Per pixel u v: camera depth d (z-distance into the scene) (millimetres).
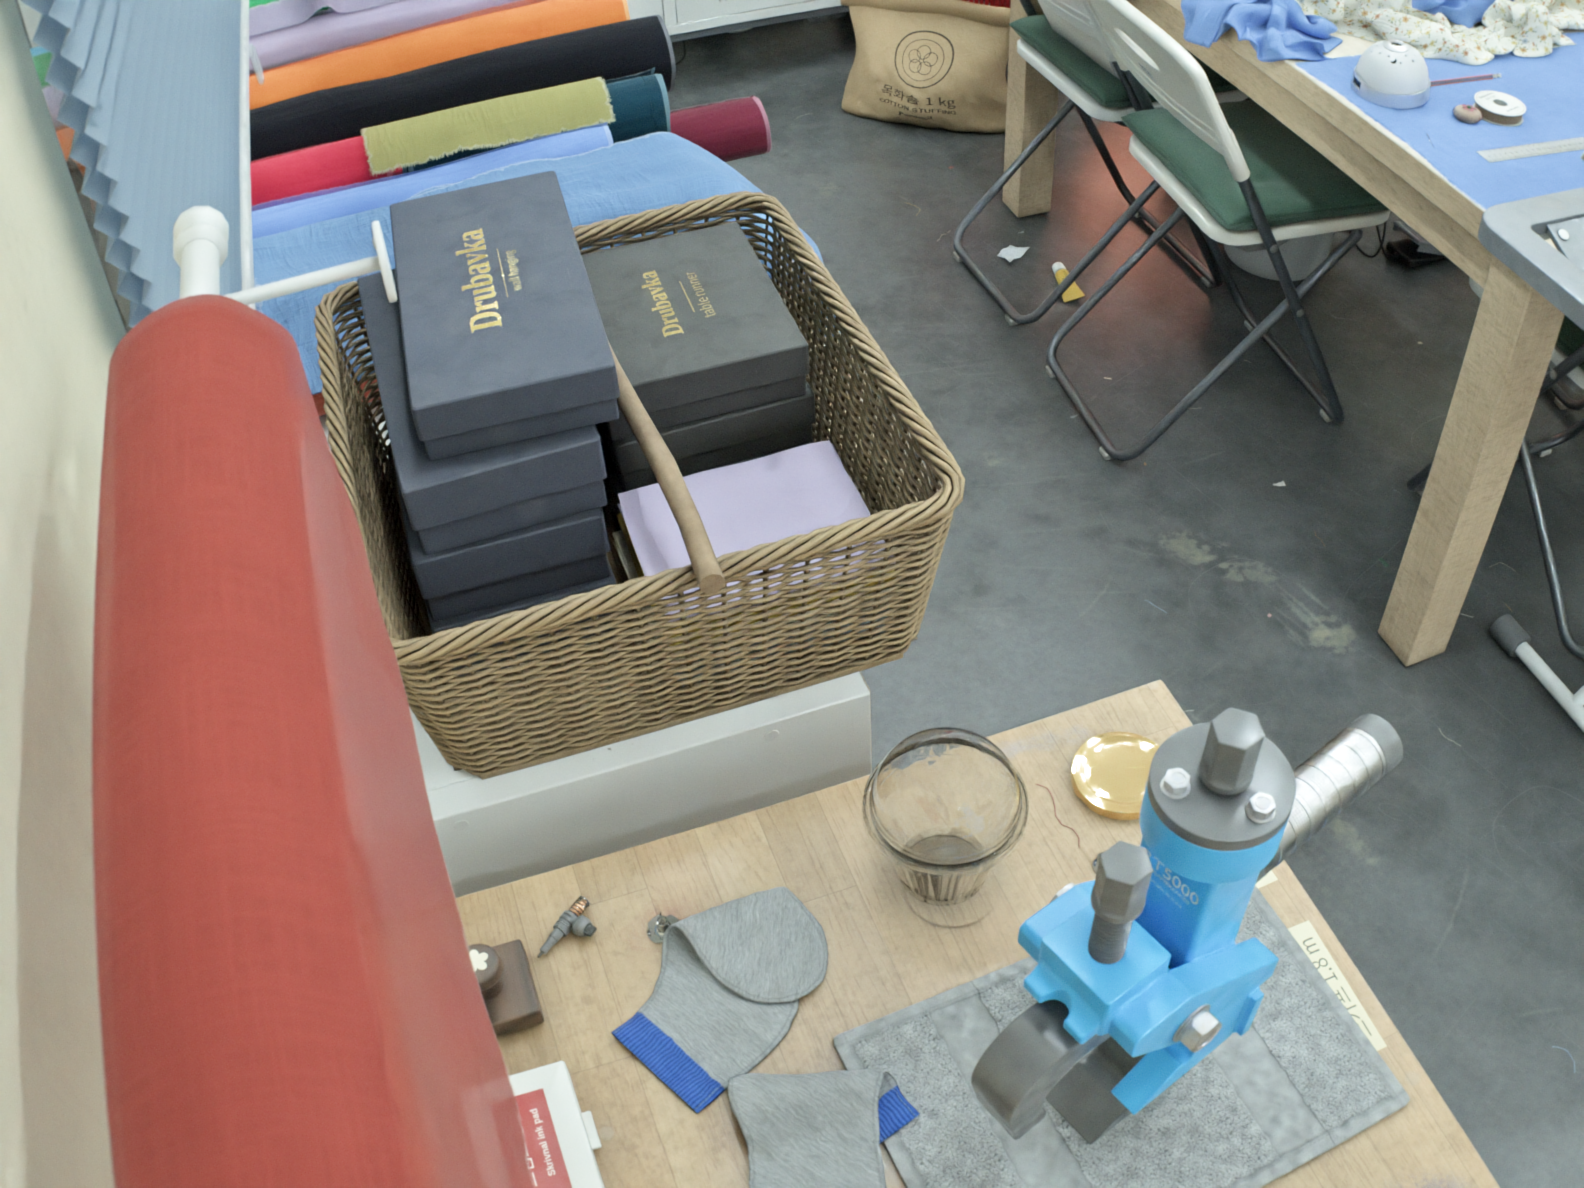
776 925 874
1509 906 1759
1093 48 2413
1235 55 2078
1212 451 2439
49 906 375
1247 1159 752
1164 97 2082
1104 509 2335
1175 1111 776
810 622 1001
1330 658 2089
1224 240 2131
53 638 453
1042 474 2399
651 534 1057
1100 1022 623
